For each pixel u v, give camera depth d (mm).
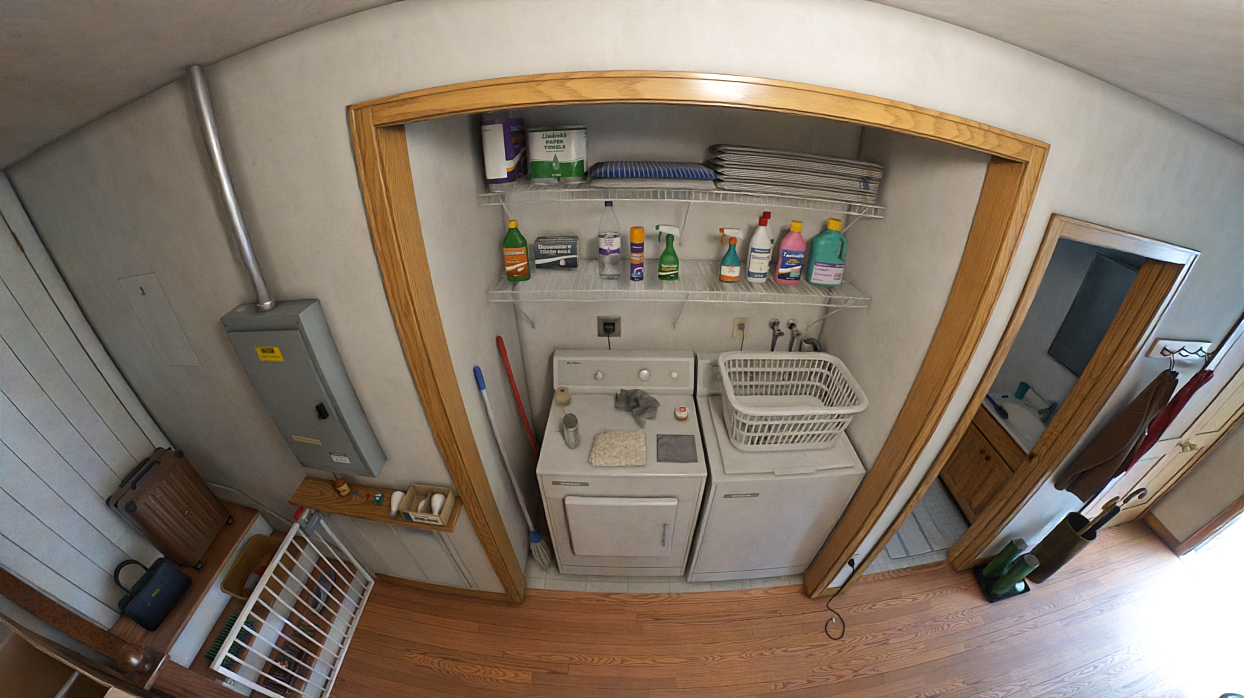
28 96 343
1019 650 1345
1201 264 723
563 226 1761
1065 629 1350
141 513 1035
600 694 1511
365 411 1182
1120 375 997
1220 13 186
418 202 977
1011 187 730
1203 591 1210
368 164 756
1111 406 1106
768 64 648
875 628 1650
